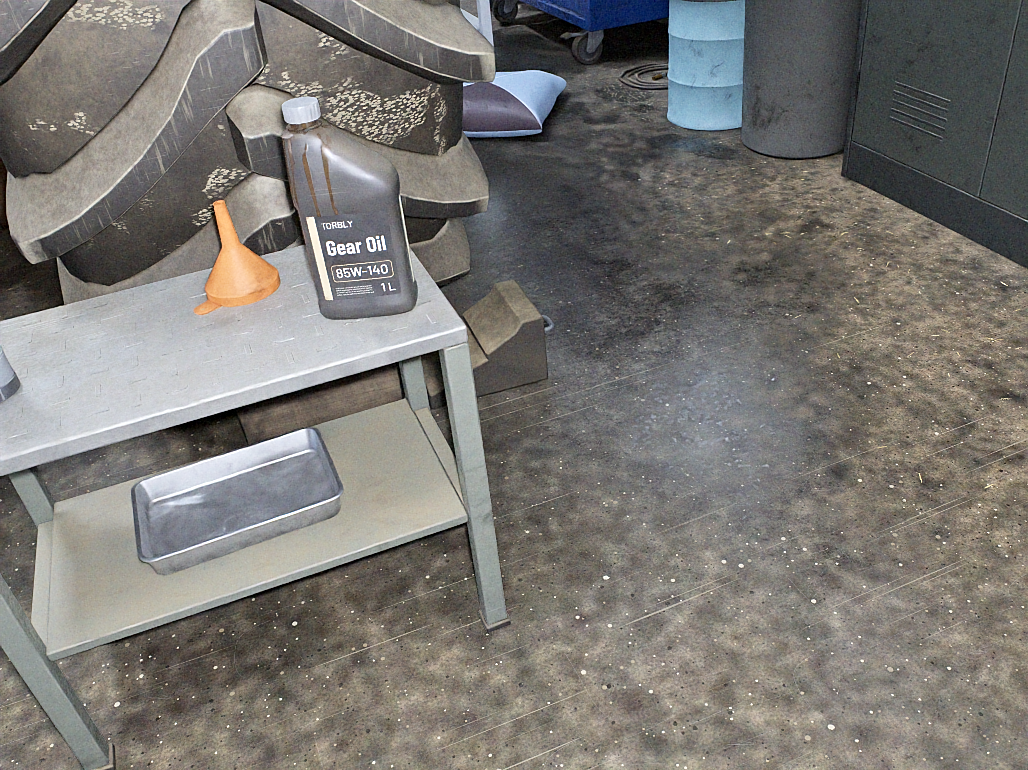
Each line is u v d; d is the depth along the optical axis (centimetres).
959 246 202.3
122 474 160.3
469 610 127.4
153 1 102.0
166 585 106.3
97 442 86.5
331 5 104.4
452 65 117.0
